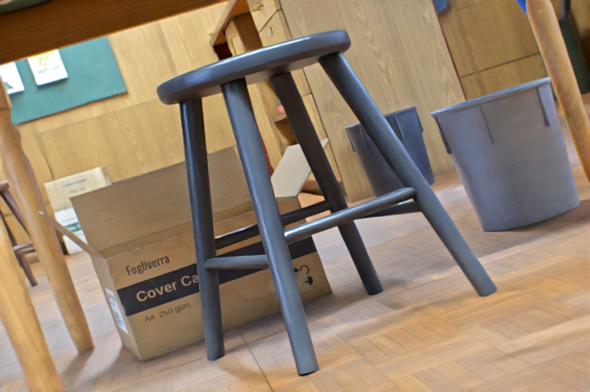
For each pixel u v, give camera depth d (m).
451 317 1.419
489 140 1.968
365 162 3.339
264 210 1.380
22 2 2.002
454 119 1.994
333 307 1.753
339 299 1.810
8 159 2.055
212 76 1.401
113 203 2.075
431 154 3.581
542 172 1.973
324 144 1.909
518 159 1.965
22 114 5.684
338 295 1.853
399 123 3.276
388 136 1.485
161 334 1.798
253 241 1.850
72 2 2.076
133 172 5.791
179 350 1.789
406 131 3.287
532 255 1.679
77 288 3.487
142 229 2.066
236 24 4.697
